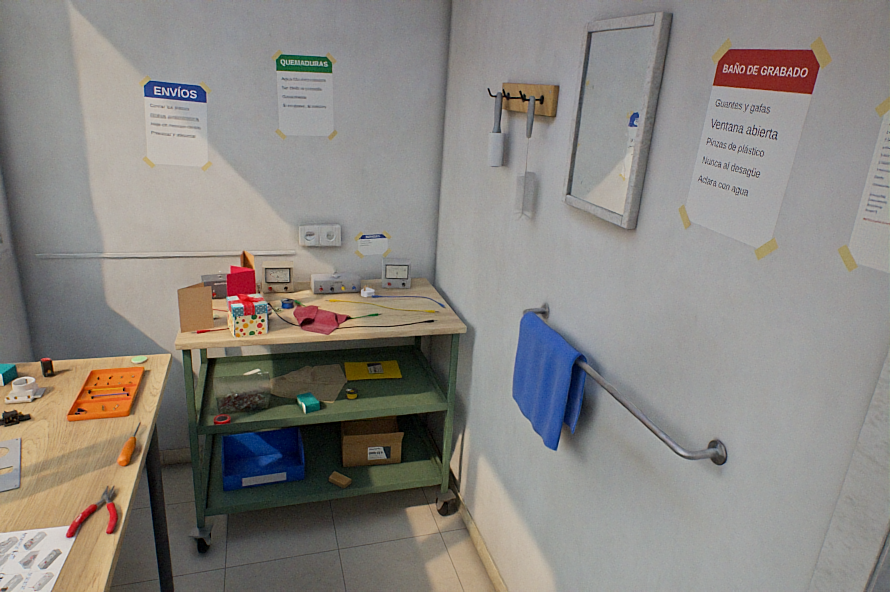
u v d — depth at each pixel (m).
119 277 2.354
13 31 2.000
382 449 2.490
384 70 2.393
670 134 1.157
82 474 1.224
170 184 2.298
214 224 2.394
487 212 2.094
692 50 1.091
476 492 2.311
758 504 0.982
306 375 2.487
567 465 1.602
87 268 2.309
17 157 2.121
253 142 2.337
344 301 2.347
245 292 2.205
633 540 1.324
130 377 1.607
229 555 2.196
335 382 2.438
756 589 0.993
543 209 1.682
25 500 1.141
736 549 1.032
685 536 1.157
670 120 1.155
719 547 1.071
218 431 2.060
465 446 2.419
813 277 0.869
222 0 2.149
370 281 2.609
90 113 2.143
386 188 2.554
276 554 2.216
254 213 2.426
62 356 2.389
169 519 2.348
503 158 1.941
